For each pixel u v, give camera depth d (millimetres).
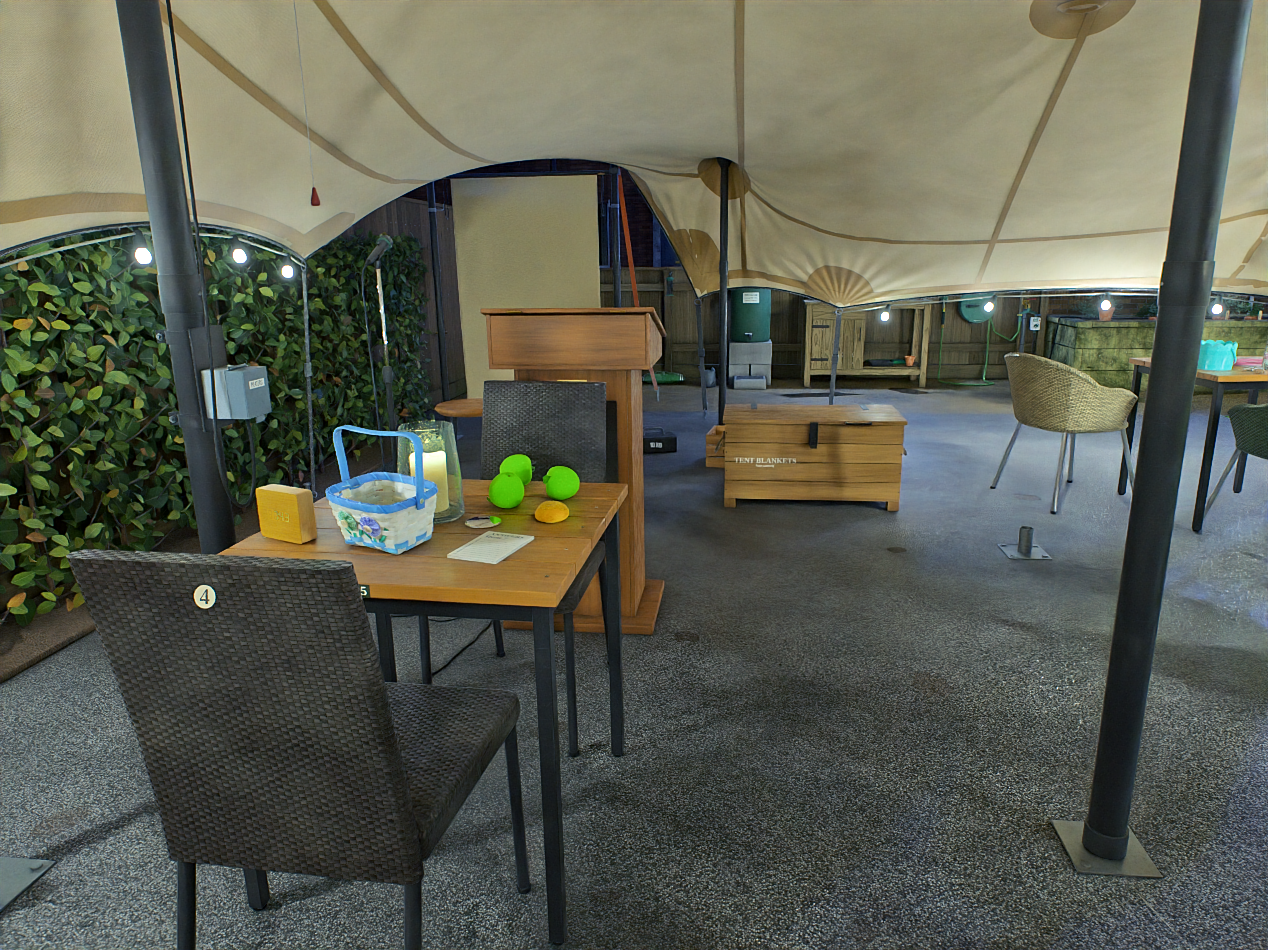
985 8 3172
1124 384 7875
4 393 2917
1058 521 4083
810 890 1726
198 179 2882
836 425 4213
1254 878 1742
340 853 1205
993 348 8695
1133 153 4099
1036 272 5196
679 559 3640
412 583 1433
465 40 3032
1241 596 3165
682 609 3120
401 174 3891
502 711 1553
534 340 2716
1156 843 1849
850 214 4894
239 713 1130
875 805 1990
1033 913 1657
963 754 2189
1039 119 3854
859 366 8350
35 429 3117
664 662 2711
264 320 4473
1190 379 1539
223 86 2618
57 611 3107
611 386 2774
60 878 1790
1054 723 2327
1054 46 3382
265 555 1582
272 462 4960
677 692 2522
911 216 4778
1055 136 3975
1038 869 1776
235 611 1048
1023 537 3627
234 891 1746
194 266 1750
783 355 9011
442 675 2647
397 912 1683
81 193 2500
